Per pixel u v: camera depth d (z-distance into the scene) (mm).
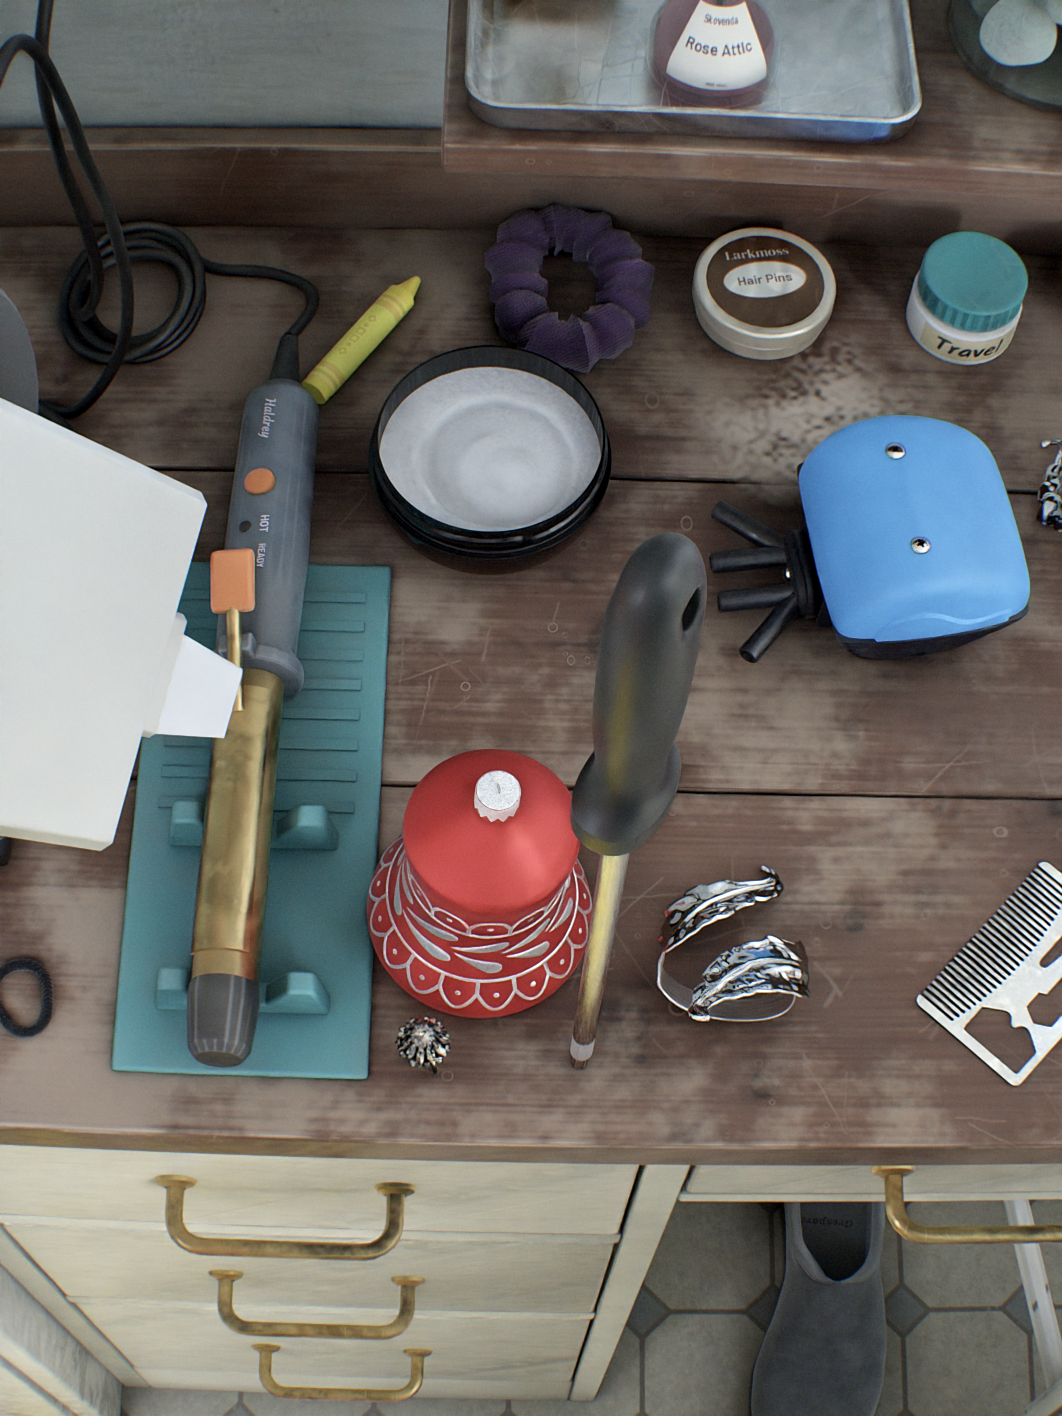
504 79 787
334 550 927
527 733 891
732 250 982
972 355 974
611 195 983
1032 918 860
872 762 890
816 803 880
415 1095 820
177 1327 1318
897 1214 909
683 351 981
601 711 527
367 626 907
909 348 987
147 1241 1081
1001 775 889
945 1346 1608
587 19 803
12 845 852
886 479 869
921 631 871
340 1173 937
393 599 917
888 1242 1645
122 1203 1003
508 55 792
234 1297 1216
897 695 904
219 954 798
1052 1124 821
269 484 894
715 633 915
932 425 885
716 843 871
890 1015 840
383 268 998
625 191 980
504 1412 1577
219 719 383
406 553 928
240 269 989
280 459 905
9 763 262
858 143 783
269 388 924
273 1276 1155
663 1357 1600
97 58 920
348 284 993
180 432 953
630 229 1006
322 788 872
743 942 852
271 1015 828
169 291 989
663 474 951
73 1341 1380
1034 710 903
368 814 868
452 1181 946
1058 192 792
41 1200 1004
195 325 973
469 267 999
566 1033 833
